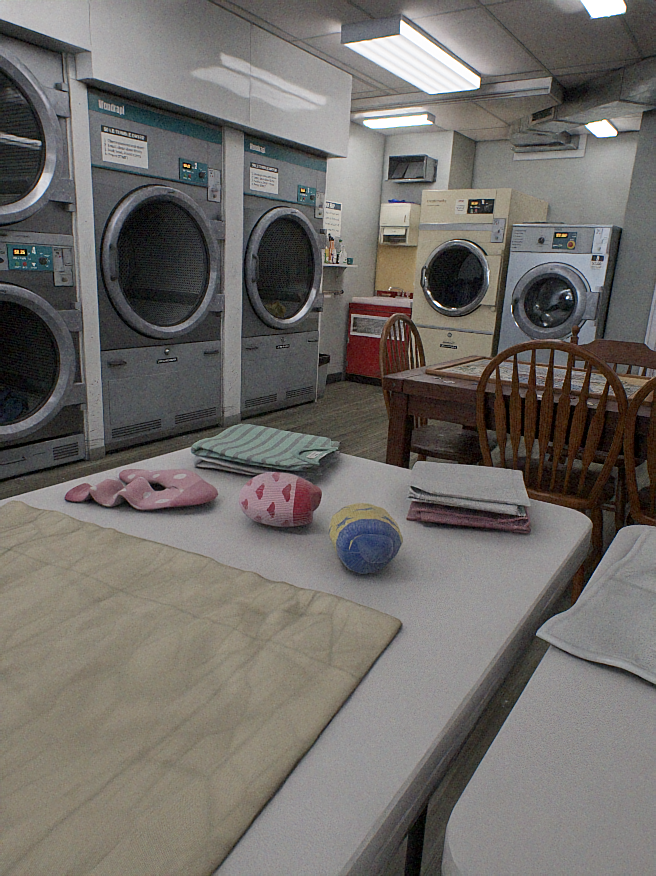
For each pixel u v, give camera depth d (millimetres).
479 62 4268
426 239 5651
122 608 536
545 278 5088
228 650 483
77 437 3496
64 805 341
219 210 4065
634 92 4121
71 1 2873
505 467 2180
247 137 4133
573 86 4709
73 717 411
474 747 1578
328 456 986
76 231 3255
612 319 5177
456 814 360
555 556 697
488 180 6345
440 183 6049
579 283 4923
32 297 3083
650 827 359
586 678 488
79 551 634
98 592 559
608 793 380
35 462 3314
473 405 2212
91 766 370
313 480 899
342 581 616
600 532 2344
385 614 545
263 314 4542
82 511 750
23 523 694
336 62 4433
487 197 5276
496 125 5617
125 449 3820
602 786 385
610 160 5709
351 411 5148
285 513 709
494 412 2116
